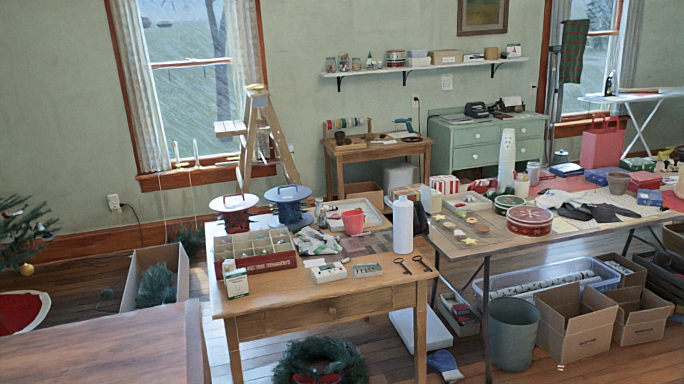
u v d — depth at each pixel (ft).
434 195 7.878
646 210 7.679
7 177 11.563
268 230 7.204
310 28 12.405
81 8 10.926
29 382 4.000
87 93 11.479
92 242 12.497
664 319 8.398
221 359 8.592
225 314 5.693
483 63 13.312
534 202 8.119
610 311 7.982
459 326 8.792
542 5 13.953
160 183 12.508
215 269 6.346
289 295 5.982
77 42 11.106
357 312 6.340
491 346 8.046
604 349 8.291
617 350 8.318
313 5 12.254
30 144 11.481
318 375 8.095
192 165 12.767
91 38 11.157
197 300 5.042
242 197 7.696
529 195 8.514
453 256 6.574
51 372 4.102
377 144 12.486
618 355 8.201
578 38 13.376
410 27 13.102
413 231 7.009
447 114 14.014
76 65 11.241
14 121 11.247
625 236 12.264
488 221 7.418
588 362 8.077
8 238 11.982
